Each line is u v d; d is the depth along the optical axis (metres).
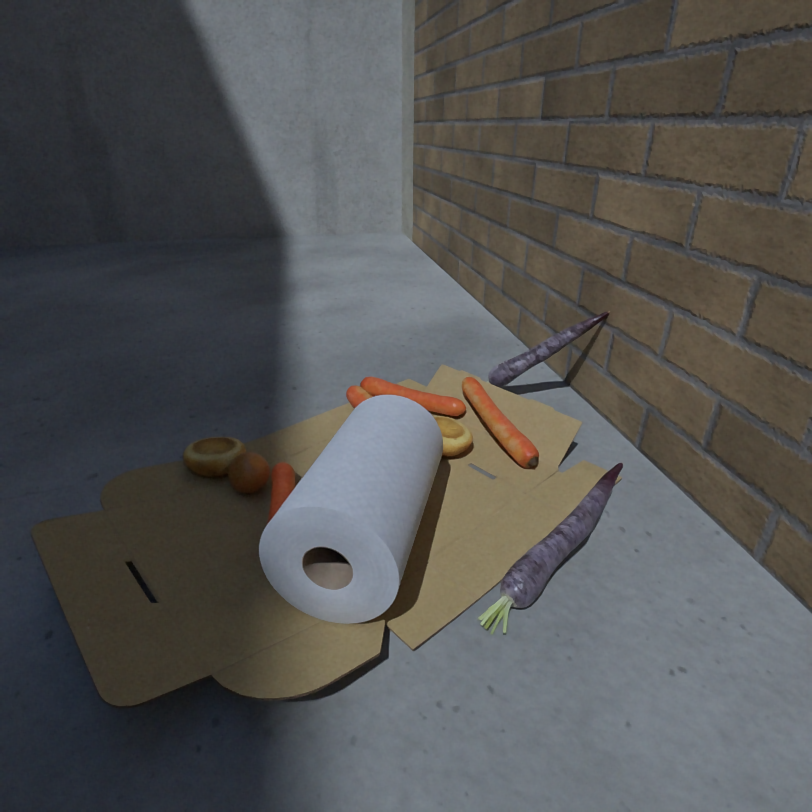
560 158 0.883
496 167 1.160
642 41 0.652
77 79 1.779
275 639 0.437
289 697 0.375
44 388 0.906
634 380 0.740
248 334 1.146
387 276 1.592
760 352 0.527
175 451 0.734
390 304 1.343
